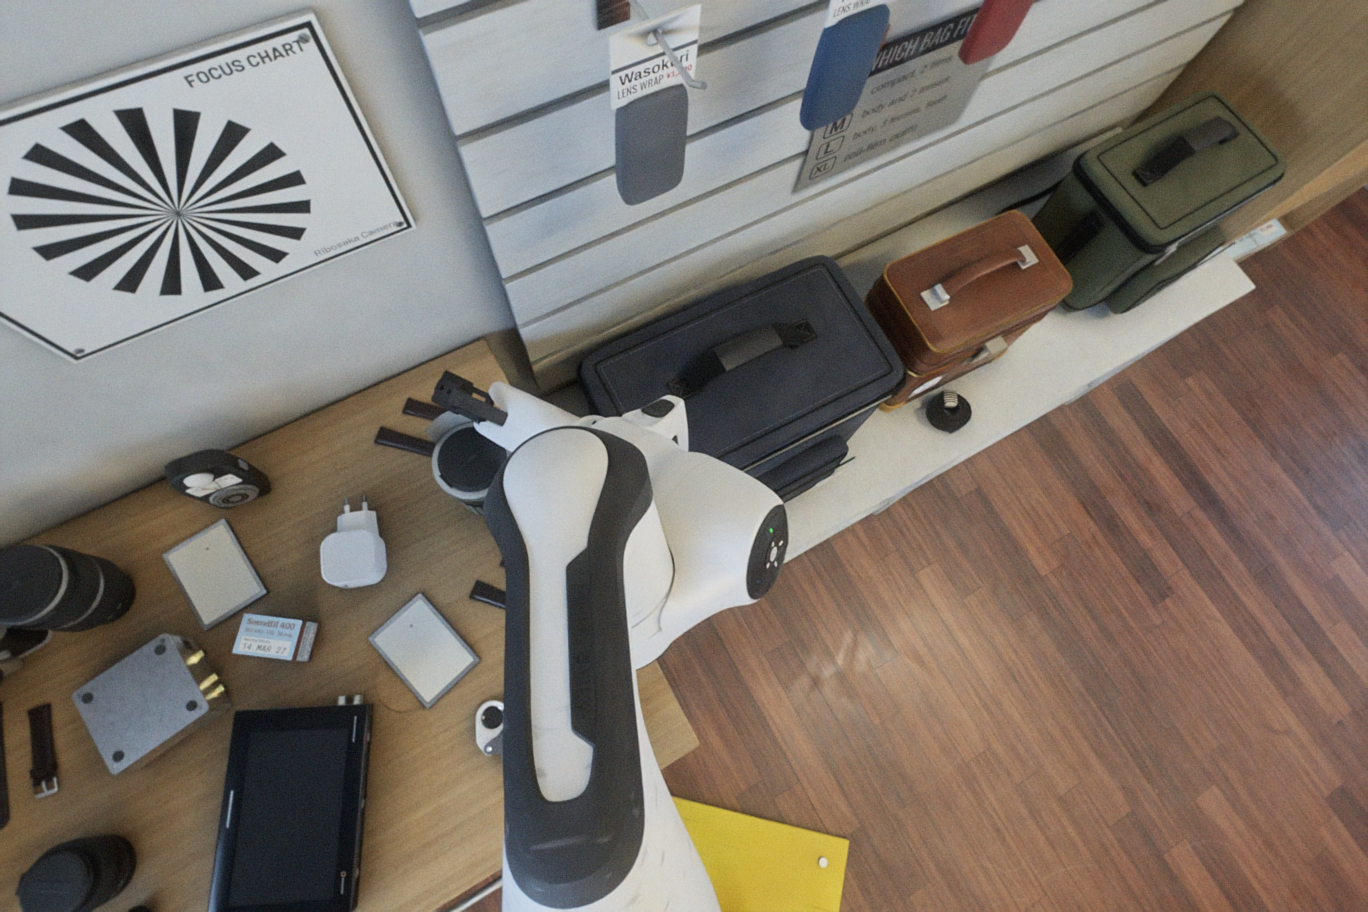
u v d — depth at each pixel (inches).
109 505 29.64
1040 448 68.73
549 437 15.92
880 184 38.90
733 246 36.44
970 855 57.33
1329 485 70.06
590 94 22.69
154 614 28.51
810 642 61.39
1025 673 62.09
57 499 28.03
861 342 34.47
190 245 20.65
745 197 32.81
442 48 18.48
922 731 59.92
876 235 47.72
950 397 43.77
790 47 25.35
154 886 25.76
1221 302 48.78
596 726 11.85
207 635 28.43
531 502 14.80
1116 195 39.34
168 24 15.68
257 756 26.20
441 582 29.79
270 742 26.38
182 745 27.19
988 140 41.13
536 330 33.67
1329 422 72.23
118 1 14.85
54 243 18.48
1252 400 72.27
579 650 12.71
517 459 15.66
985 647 62.49
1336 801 60.95
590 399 33.06
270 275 23.20
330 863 25.37
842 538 64.42
